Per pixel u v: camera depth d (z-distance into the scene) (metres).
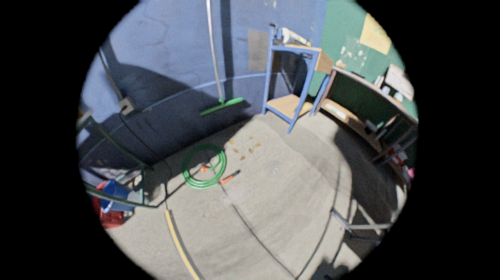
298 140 0.843
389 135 0.436
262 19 0.376
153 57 0.242
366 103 0.688
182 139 0.692
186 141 0.732
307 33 0.614
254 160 0.707
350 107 0.955
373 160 0.508
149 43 0.179
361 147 0.725
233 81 0.655
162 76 0.341
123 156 0.347
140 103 0.328
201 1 0.154
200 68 0.457
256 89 0.845
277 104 0.976
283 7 0.318
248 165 0.677
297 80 1.142
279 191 0.534
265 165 0.675
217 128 0.875
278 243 0.298
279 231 0.352
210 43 0.377
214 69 0.515
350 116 0.866
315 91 1.411
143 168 0.449
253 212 0.447
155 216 0.324
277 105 0.960
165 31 0.189
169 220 0.333
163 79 0.356
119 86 0.181
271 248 0.280
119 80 0.166
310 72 0.443
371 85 0.352
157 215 0.335
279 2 0.275
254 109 1.023
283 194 0.517
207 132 0.828
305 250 0.233
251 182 0.586
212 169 0.646
